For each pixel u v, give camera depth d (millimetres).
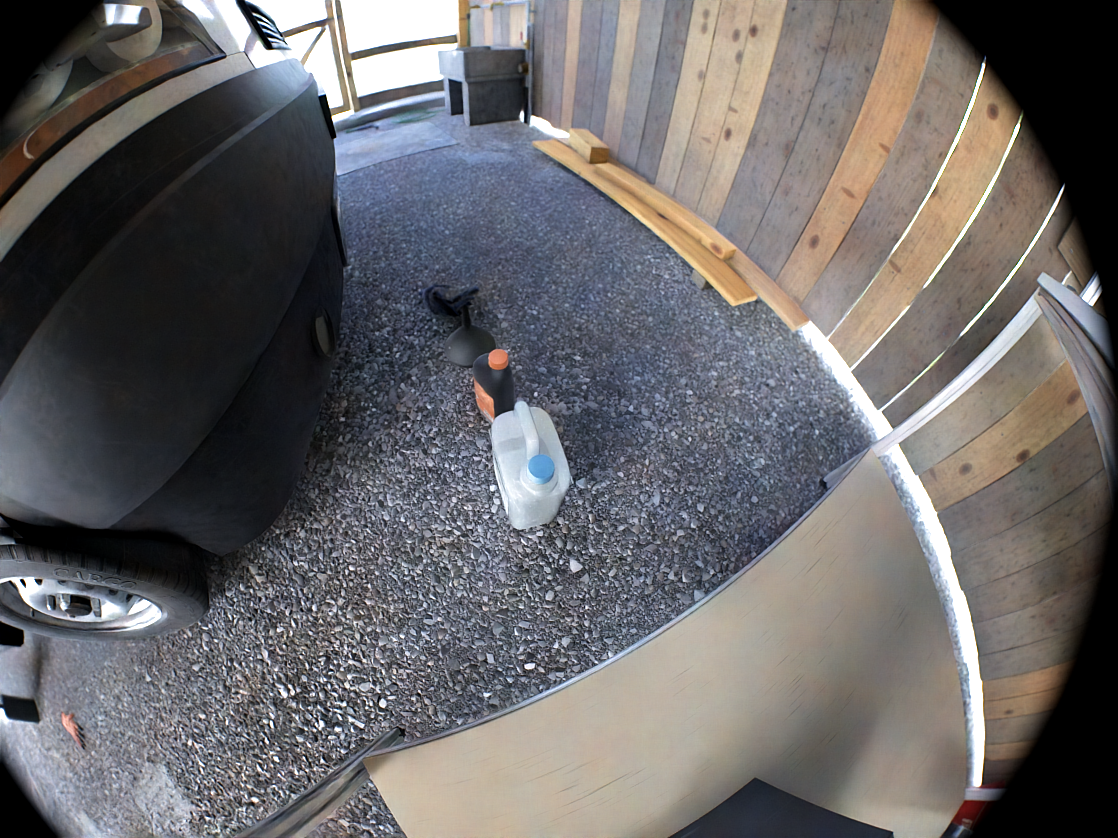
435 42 1935
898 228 560
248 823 390
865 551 514
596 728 417
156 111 117
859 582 486
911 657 385
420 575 743
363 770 375
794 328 1011
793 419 926
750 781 341
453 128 1996
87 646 510
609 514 801
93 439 173
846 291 857
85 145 69
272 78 265
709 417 920
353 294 1130
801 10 316
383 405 925
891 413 834
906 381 740
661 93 1077
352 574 731
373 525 786
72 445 154
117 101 73
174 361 228
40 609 237
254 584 700
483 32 1776
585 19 1056
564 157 1532
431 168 1610
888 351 779
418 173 1591
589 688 447
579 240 1260
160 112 121
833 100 495
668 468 857
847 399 971
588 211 1384
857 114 456
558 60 1433
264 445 402
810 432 905
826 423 920
